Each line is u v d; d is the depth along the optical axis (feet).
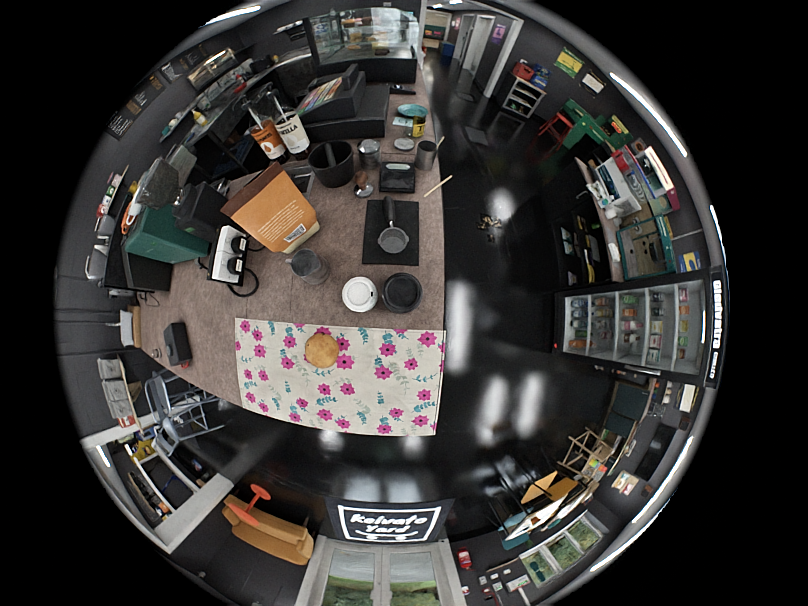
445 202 4.726
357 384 1.628
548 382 4.568
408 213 1.670
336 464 4.441
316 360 1.511
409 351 1.641
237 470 4.331
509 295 4.650
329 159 1.364
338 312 1.651
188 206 0.844
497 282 4.659
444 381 4.562
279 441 4.449
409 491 4.413
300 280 1.659
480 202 4.739
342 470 4.433
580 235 3.321
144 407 1.513
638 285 1.424
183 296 1.641
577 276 4.233
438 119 4.878
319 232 1.675
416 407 1.623
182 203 0.771
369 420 1.616
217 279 1.245
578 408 4.526
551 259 4.705
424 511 4.339
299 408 1.613
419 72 1.833
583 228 3.310
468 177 4.770
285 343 1.635
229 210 0.858
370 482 4.423
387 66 1.347
